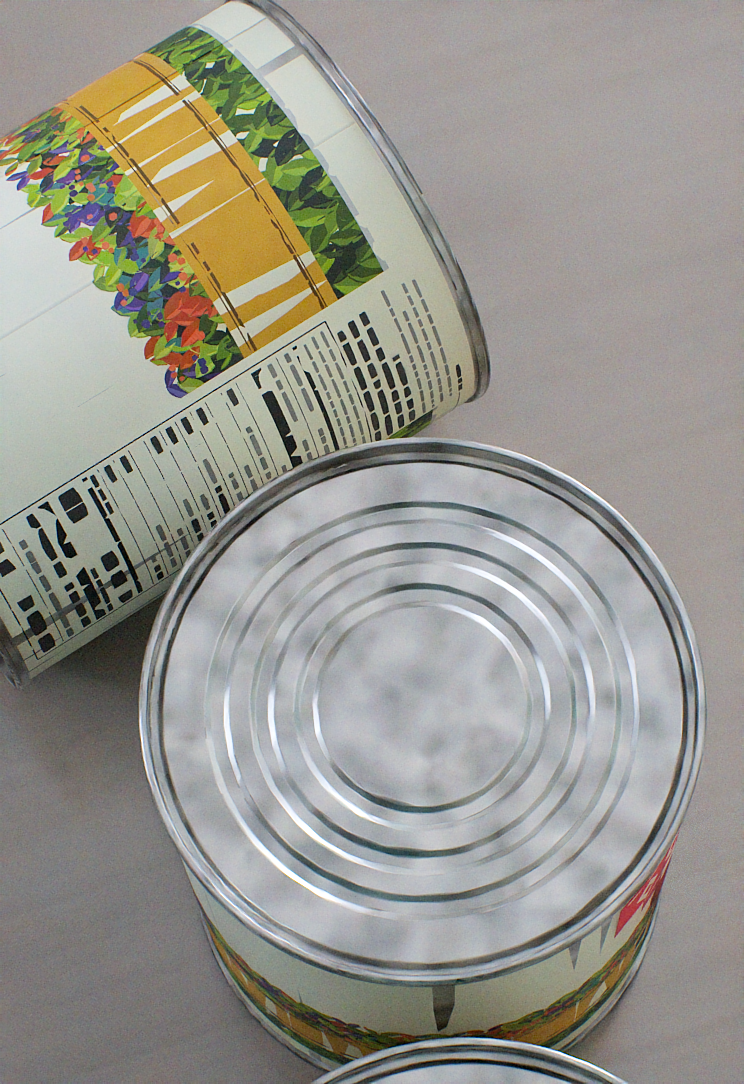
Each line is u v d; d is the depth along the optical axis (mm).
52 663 603
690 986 616
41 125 592
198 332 567
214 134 575
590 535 526
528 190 681
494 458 532
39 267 565
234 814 510
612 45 694
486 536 526
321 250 572
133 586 590
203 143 574
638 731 513
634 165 683
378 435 602
